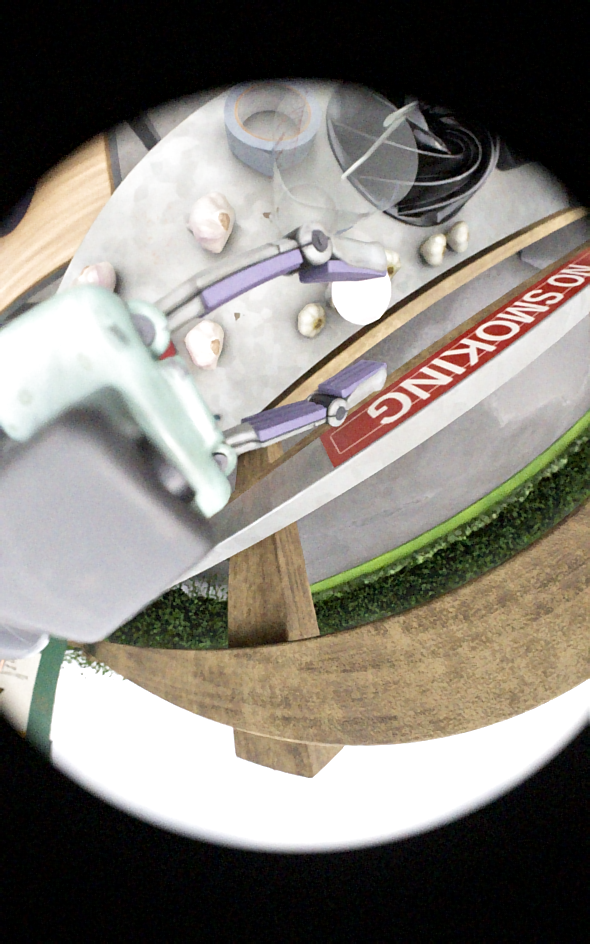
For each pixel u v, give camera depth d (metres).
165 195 0.111
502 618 0.072
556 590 0.058
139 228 0.130
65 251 0.119
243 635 0.219
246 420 0.062
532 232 0.184
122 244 0.136
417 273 0.221
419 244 0.190
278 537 0.293
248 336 0.263
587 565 0.050
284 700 0.115
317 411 0.067
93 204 0.093
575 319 0.055
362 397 0.082
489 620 0.077
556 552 0.067
